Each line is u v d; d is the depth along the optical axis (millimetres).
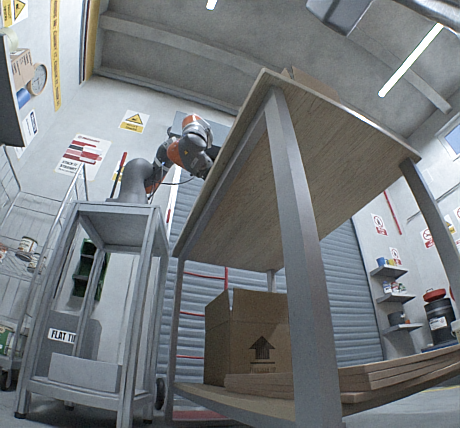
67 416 726
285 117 509
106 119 2733
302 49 3158
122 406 618
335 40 3002
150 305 1883
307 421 227
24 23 1268
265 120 620
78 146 2377
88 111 2689
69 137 2389
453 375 370
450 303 2669
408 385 288
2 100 1237
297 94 606
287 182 412
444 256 577
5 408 571
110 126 2700
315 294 295
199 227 1037
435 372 317
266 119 568
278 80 575
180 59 3299
